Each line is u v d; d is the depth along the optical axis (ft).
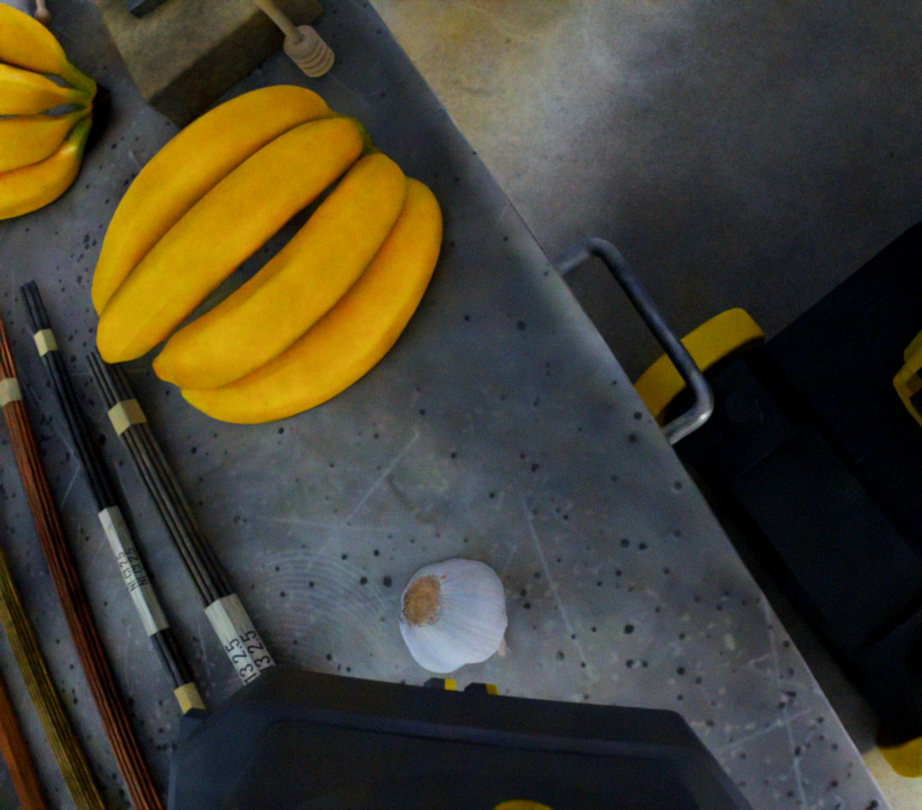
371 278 1.250
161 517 1.362
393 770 0.445
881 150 3.675
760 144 3.859
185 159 1.177
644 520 1.185
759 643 1.108
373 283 1.247
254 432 1.399
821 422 3.022
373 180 1.200
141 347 1.264
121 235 1.236
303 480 1.357
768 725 1.084
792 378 3.116
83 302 1.571
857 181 3.689
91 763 1.396
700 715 1.114
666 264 3.905
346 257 1.177
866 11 3.799
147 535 1.433
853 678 2.864
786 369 3.129
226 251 1.157
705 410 1.479
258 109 1.189
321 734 0.482
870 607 2.825
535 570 1.220
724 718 1.104
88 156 1.640
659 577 1.165
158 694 1.376
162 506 1.364
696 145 3.955
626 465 1.207
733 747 1.093
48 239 1.634
